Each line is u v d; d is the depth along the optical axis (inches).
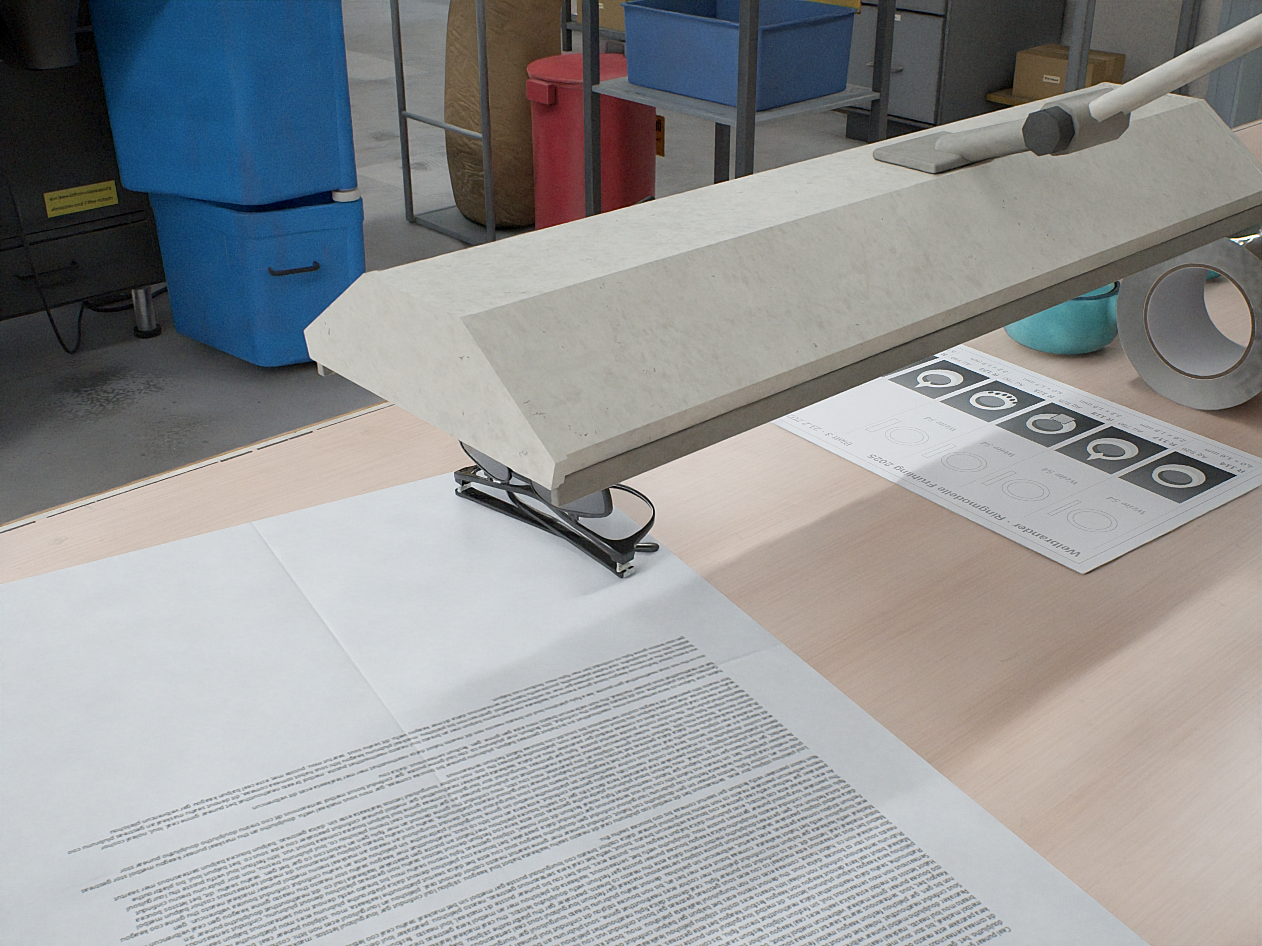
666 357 23.19
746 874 24.22
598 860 24.53
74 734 27.68
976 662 29.72
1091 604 31.67
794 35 116.14
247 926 23.21
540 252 24.67
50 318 113.43
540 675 29.35
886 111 123.87
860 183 28.35
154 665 29.72
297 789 26.21
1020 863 24.43
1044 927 23.12
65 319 131.20
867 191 27.86
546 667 29.60
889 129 183.01
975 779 26.41
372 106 205.42
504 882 24.07
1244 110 173.33
